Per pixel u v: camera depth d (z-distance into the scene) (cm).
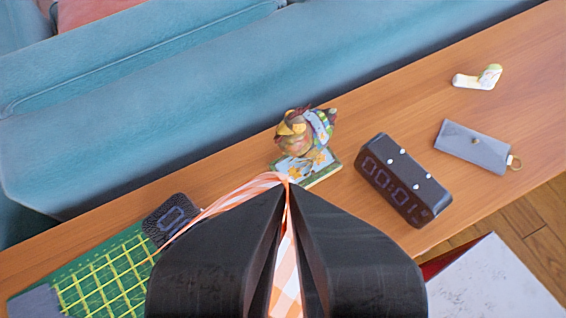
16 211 67.6
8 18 89.2
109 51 55.2
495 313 51.8
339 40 60.5
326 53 60.1
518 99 62.7
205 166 58.3
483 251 55.4
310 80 61.5
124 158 55.2
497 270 54.2
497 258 54.9
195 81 57.2
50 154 52.3
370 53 63.6
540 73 64.8
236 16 60.7
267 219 10.0
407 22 63.4
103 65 55.8
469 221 54.0
